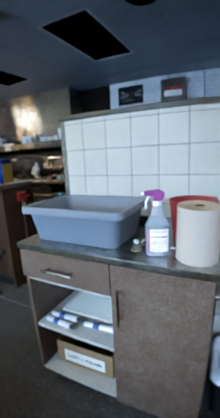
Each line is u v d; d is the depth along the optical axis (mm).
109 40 2721
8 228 2293
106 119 1313
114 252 973
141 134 1244
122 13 2143
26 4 1871
